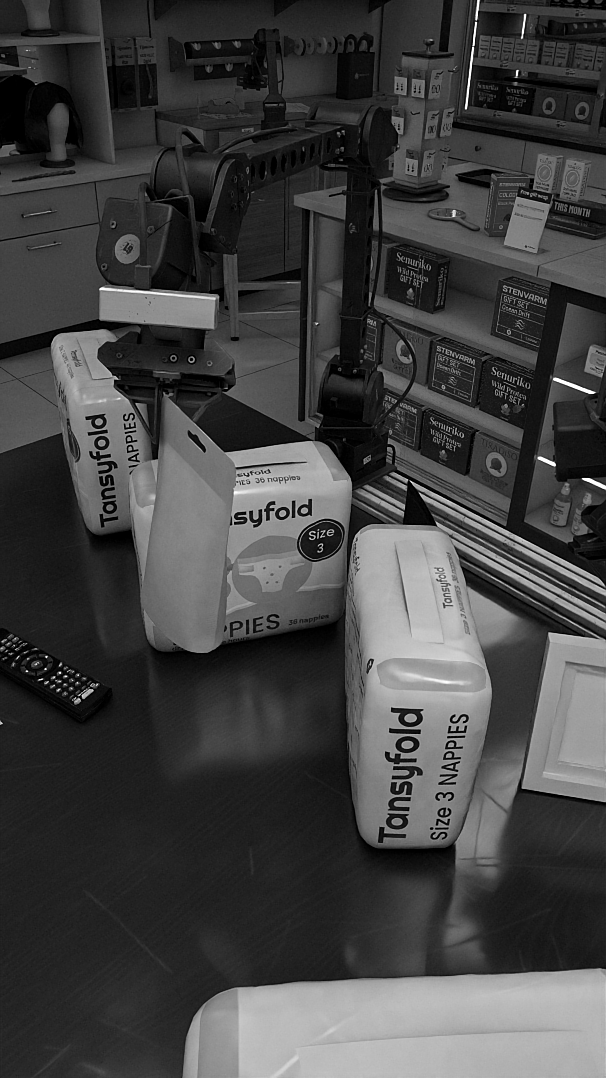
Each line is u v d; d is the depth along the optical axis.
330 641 1.135
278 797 0.924
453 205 2.681
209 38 4.274
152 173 0.733
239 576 1.049
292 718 1.019
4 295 3.719
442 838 0.843
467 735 0.761
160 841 0.875
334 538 1.057
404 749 0.769
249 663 1.097
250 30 4.406
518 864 0.861
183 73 4.262
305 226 2.821
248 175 0.774
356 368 1.301
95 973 0.761
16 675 1.046
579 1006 0.504
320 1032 0.488
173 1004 0.740
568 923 0.809
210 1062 0.480
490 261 2.280
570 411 0.814
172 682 1.066
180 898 0.823
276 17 4.473
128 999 0.743
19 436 3.300
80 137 3.809
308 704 1.039
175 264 0.686
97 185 3.785
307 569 1.072
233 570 1.042
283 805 0.915
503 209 2.346
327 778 0.946
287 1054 0.478
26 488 1.441
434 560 0.872
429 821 0.828
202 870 0.849
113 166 3.874
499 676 1.086
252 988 0.519
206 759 0.965
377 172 5.241
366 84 4.768
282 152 0.867
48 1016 0.730
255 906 0.818
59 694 1.016
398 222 2.498
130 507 1.019
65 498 1.417
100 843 0.872
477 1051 0.478
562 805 0.922
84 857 0.858
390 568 0.861
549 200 2.191
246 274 4.562
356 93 4.741
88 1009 0.735
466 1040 0.482
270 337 4.198
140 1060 0.702
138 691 1.052
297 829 0.890
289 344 4.127
